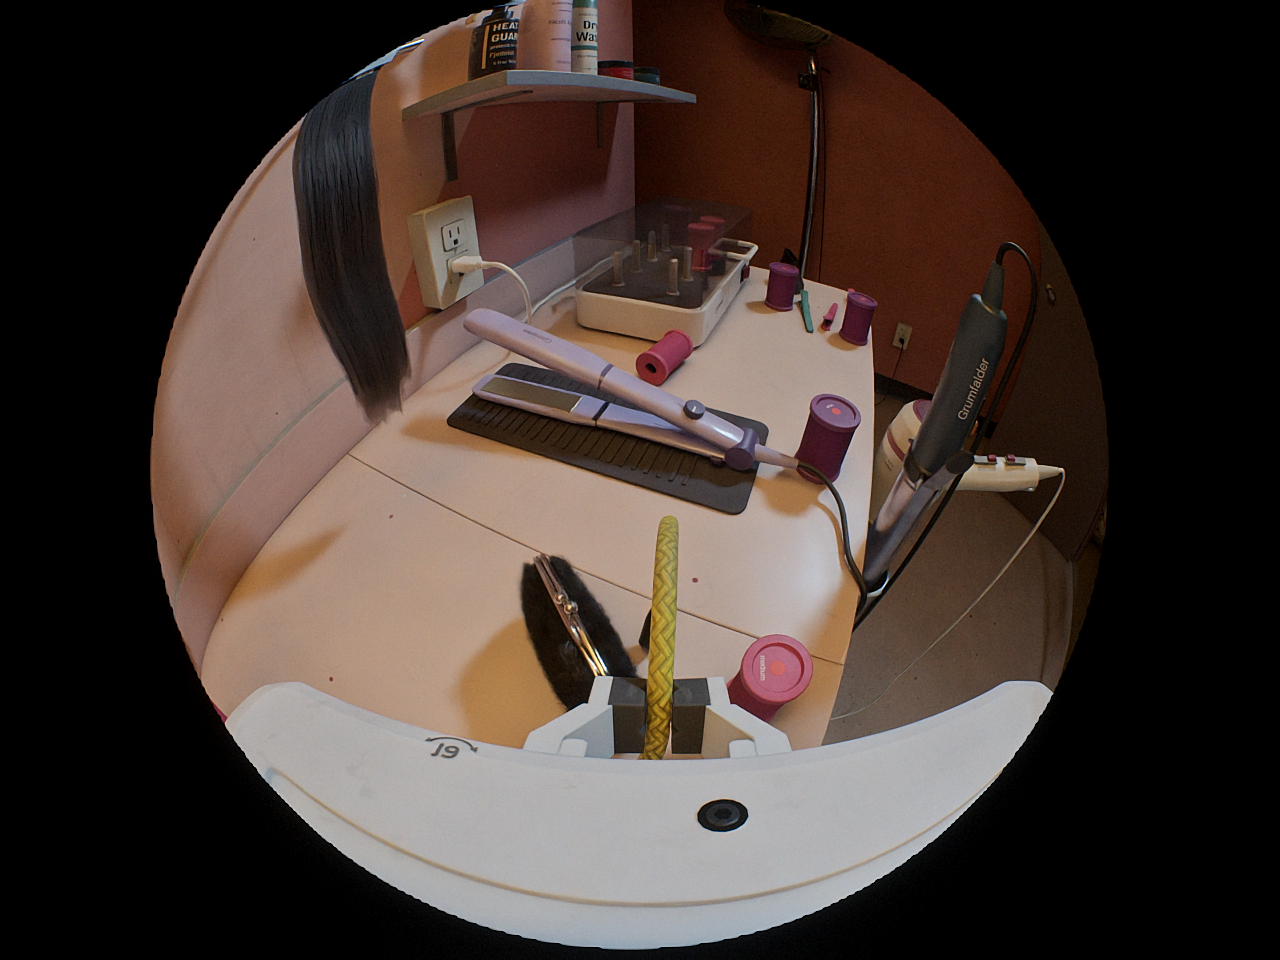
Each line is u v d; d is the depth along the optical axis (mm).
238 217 159
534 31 250
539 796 57
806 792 54
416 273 416
